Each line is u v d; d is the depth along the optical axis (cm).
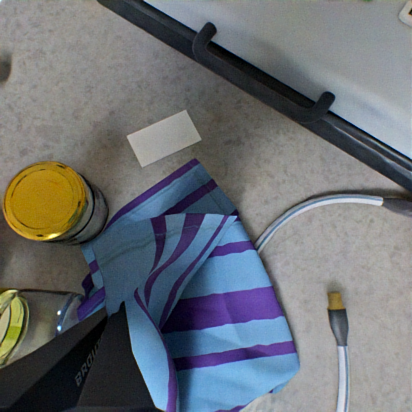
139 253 12.0
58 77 29.0
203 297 24.1
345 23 20.9
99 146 27.6
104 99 28.5
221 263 24.6
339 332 23.3
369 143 23.4
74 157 27.3
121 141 27.7
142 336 13.0
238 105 28.4
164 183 26.7
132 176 27.0
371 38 20.7
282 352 22.8
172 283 21.6
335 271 25.3
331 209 26.4
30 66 29.2
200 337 23.0
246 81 21.0
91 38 29.9
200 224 17.6
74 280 25.1
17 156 27.3
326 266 25.4
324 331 24.4
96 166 27.2
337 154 27.5
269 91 20.8
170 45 28.2
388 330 24.4
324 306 24.8
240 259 24.2
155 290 20.2
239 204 26.5
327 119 23.9
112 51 29.6
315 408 23.2
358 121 21.6
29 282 25.1
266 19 21.0
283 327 23.3
